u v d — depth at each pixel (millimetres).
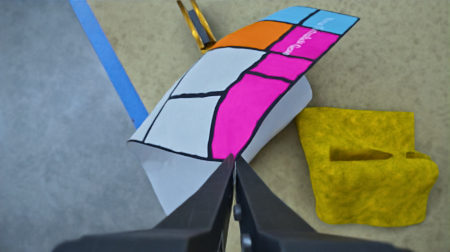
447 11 279
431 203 265
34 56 1303
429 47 278
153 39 313
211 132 141
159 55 310
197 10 267
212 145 138
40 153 1256
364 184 229
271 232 63
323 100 285
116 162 1211
